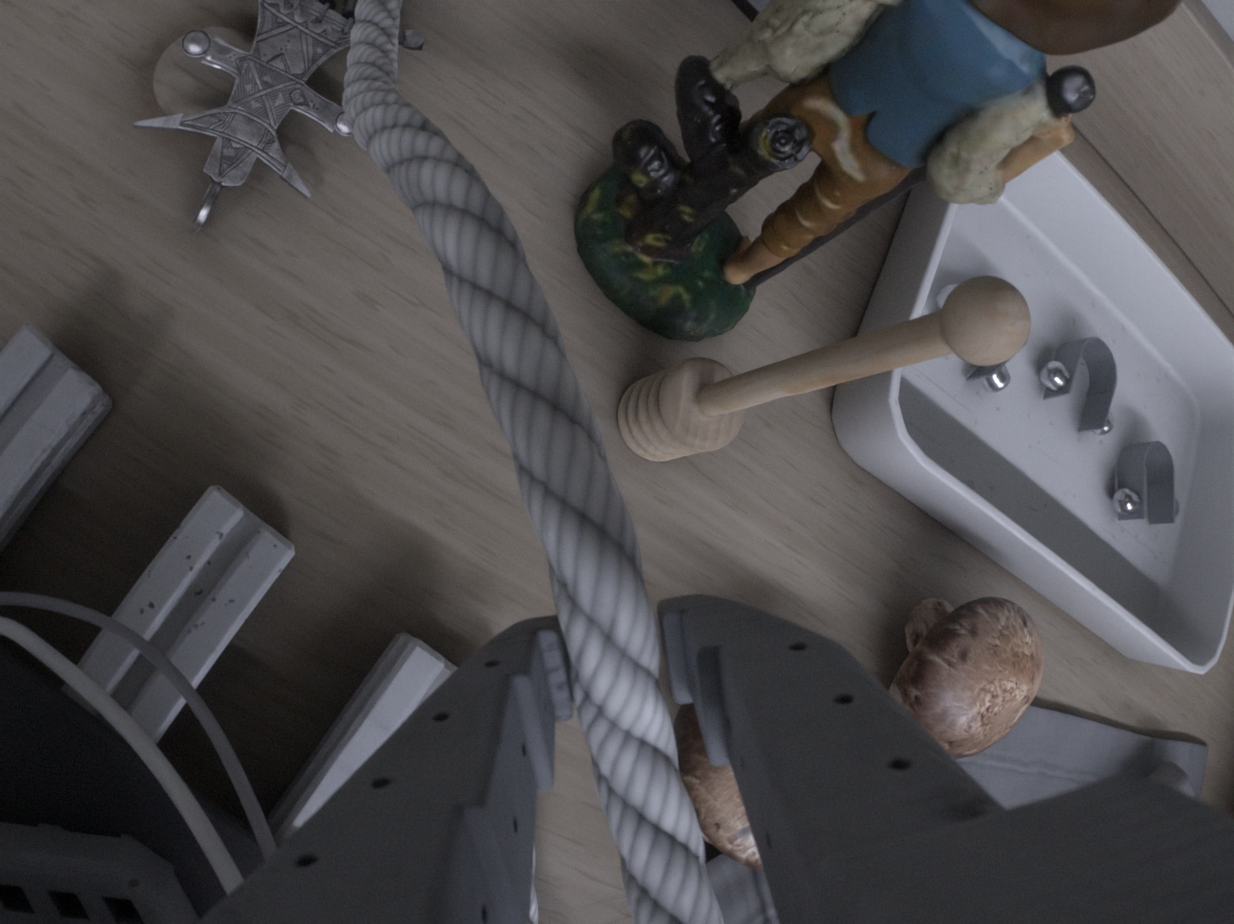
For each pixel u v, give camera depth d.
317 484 0.176
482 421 0.192
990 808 0.052
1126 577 0.273
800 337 0.229
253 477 0.171
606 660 0.089
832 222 0.169
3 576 0.147
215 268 0.171
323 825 0.061
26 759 0.124
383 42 0.156
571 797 0.191
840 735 0.064
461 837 0.060
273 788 0.165
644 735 0.093
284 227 0.178
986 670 0.198
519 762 0.078
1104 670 0.269
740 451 0.218
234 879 0.105
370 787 0.065
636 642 0.089
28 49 0.156
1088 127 0.290
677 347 0.214
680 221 0.185
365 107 0.123
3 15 0.153
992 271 0.260
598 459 0.090
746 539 0.216
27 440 0.135
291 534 0.173
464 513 0.188
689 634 0.085
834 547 0.227
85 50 0.161
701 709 0.084
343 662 0.174
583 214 0.202
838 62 0.138
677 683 0.093
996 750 0.241
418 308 0.188
